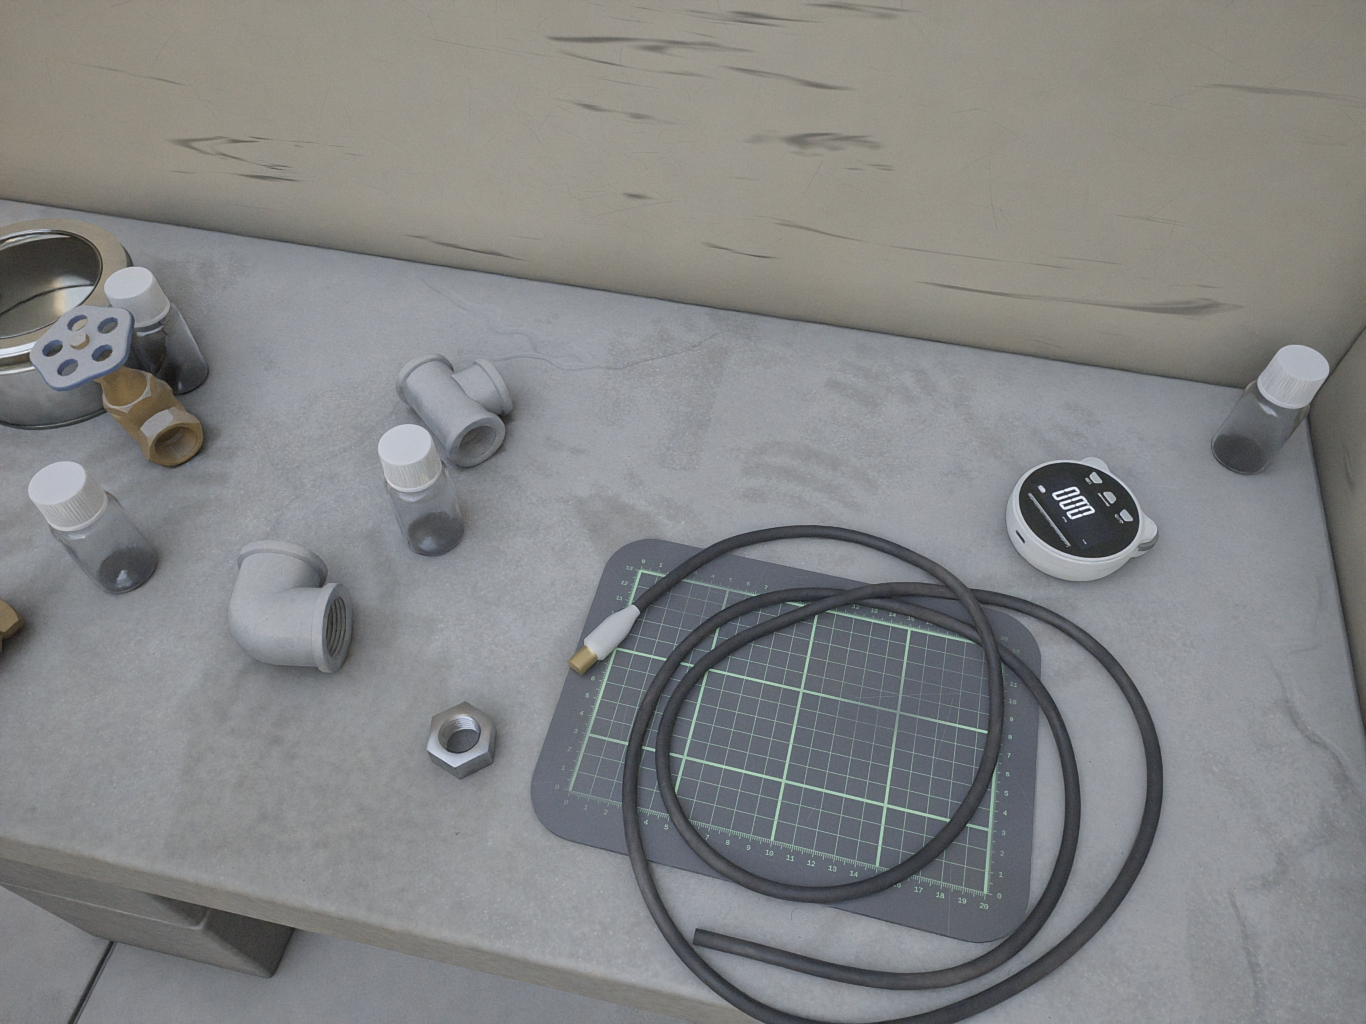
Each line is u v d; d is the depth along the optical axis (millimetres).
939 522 601
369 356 675
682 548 585
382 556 585
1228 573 582
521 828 495
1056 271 628
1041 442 636
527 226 689
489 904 474
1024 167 577
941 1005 451
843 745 517
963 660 545
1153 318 641
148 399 590
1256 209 568
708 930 468
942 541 593
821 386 662
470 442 626
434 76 611
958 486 616
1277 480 620
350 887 478
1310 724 529
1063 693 538
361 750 517
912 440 637
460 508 604
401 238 722
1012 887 477
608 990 477
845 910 472
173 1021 1006
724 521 600
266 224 738
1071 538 564
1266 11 486
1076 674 544
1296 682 542
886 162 593
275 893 477
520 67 594
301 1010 1012
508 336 687
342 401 652
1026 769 510
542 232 690
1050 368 673
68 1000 1016
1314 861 488
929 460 628
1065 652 552
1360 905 476
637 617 559
